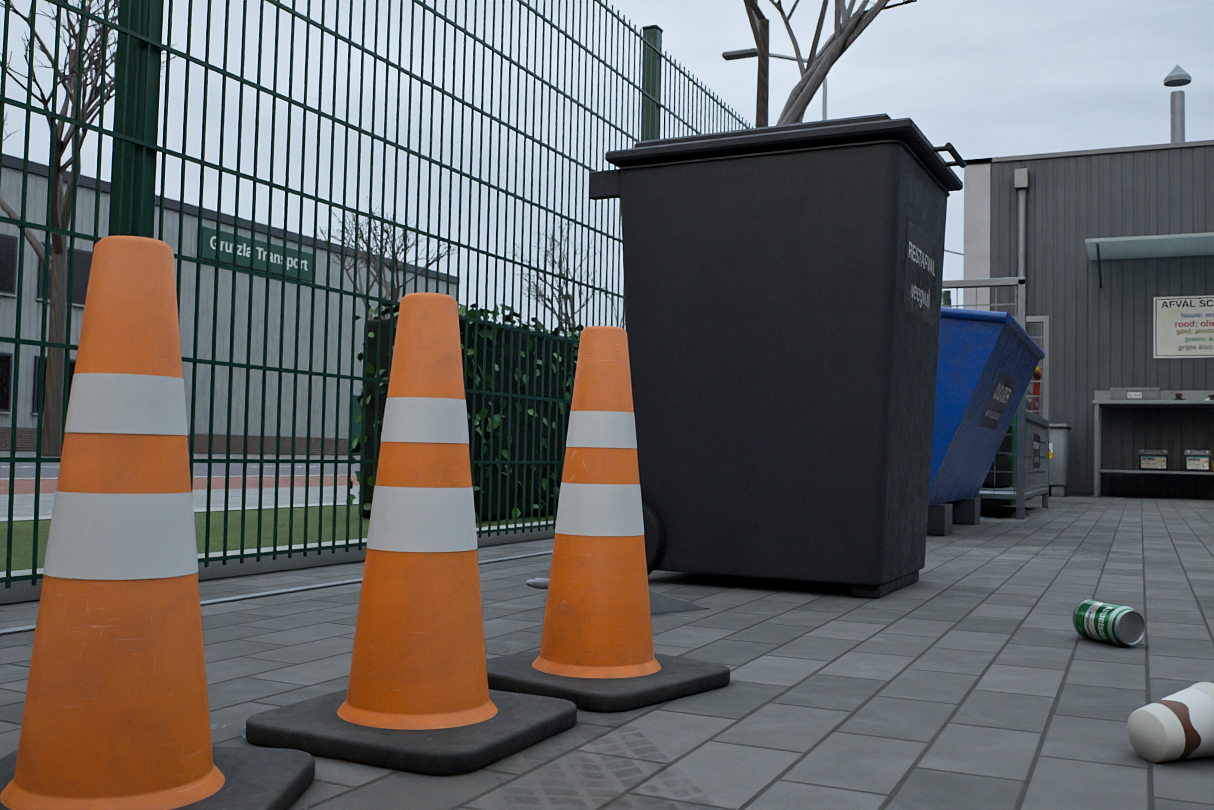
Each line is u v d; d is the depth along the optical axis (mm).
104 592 853
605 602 1414
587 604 1414
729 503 2536
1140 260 10472
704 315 2563
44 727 844
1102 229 10624
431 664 1136
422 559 1148
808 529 2453
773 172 2489
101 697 843
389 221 2834
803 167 2458
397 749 1048
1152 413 10375
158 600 872
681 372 2589
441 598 1149
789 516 2472
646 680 1385
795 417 2466
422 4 2957
